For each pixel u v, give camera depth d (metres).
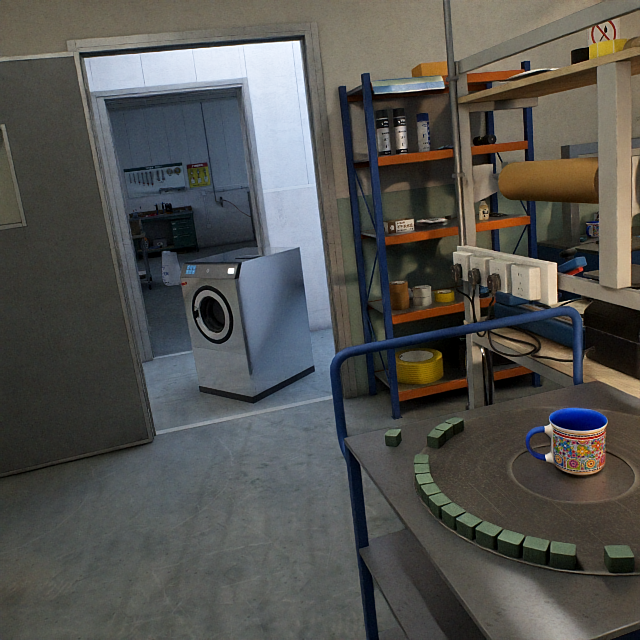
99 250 3.036
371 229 3.448
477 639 1.016
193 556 2.263
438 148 3.274
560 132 3.617
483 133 3.494
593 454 0.986
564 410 1.061
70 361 3.094
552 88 1.696
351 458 1.252
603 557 0.799
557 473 1.026
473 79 2.971
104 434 3.226
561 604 0.731
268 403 3.702
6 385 3.011
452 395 3.482
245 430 3.347
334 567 2.106
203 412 3.681
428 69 2.995
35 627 1.966
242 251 4.086
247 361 3.661
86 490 2.870
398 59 3.279
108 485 2.896
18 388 3.033
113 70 4.387
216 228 12.870
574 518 0.892
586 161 1.523
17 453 3.093
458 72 1.856
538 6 3.413
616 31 3.565
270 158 4.808
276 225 4.935
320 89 3.198
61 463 3.197
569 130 3.629
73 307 3.047
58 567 2.284
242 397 3.781
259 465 2.922
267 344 3.791
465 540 0.879
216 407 3.738
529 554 0.807
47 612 2.034
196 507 2.608
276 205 4.900
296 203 4.938
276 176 4.851
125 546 2.376
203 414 3.650
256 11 3.046
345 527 2.335
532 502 0.947
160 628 1.904
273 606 1.948
